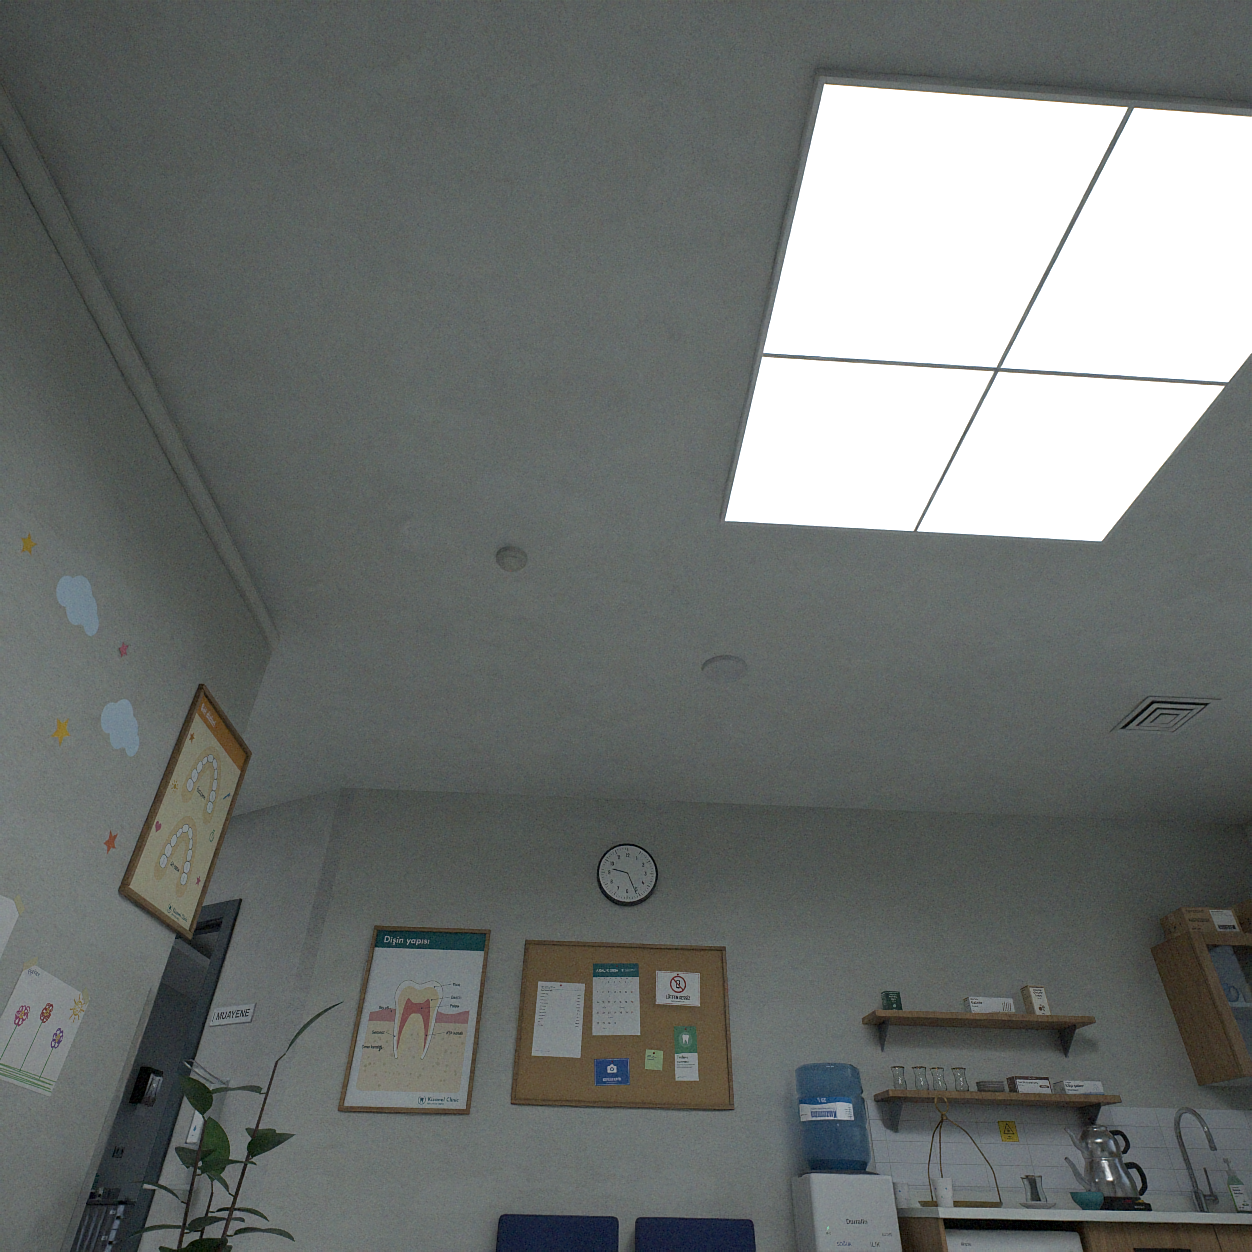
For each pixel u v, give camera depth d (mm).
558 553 2624
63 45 1494
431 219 1745
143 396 2019
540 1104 3332
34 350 1661
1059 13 1429
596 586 2759
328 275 1854
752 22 1447
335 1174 3164
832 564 2646
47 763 1764
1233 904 4037
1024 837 4183
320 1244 3034
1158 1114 3456
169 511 2210
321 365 2053
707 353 2005
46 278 1686
